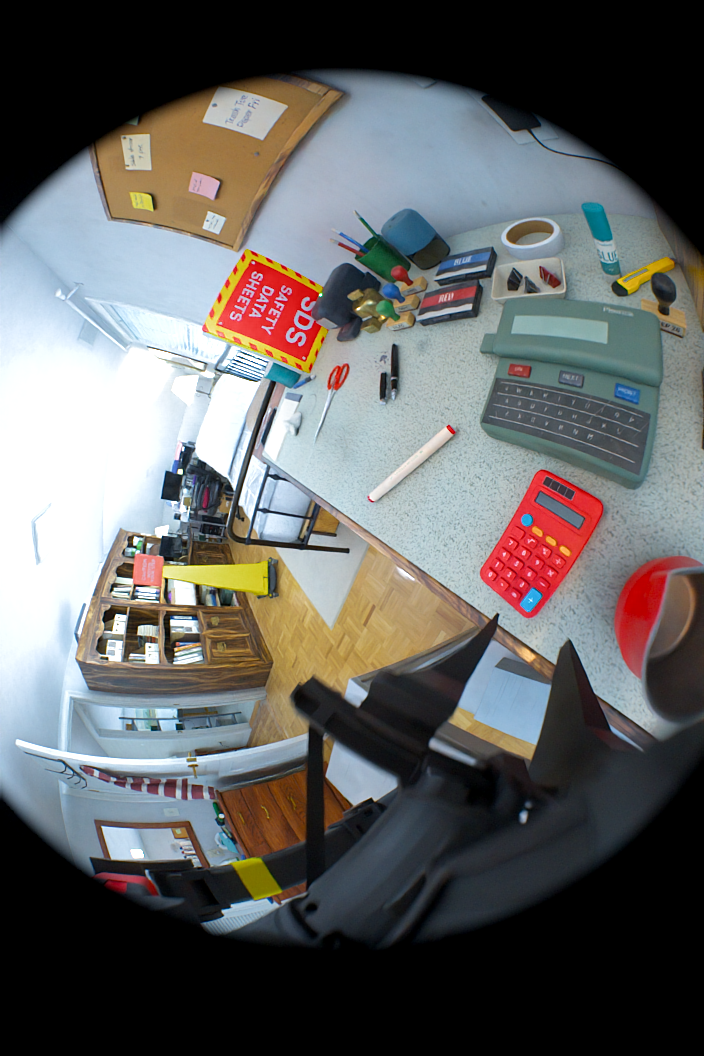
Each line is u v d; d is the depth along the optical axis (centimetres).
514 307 15.5
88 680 113.8
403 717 6.8
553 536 16.1
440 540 26.5
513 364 17.3
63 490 136.3
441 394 28.8
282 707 190.7
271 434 76.0
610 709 8.4
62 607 134.9
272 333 53.1
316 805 5.5
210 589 288.3
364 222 27.2
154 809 60.3
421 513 29.2
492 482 22.5
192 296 79.9
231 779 105.4
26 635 68.1
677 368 5.9
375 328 40.6
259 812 77.4
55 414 97.0
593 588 13.3
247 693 209.8
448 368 28.2
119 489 293.6
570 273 12.9
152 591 232.2
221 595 329.1
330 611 158.5
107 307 85.4
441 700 5.9
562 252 12.6
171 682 160.5
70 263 30.2
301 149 12.2
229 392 187.6
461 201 18.3
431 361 30.6
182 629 208.9
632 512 11.3
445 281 27.9
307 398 60.6
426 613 104.9
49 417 90.1
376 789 28.3
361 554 144.8
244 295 45.0
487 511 22.6
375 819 17.1
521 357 16.4
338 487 43.4
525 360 16.6
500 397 18.7
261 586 215.8
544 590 15.9
